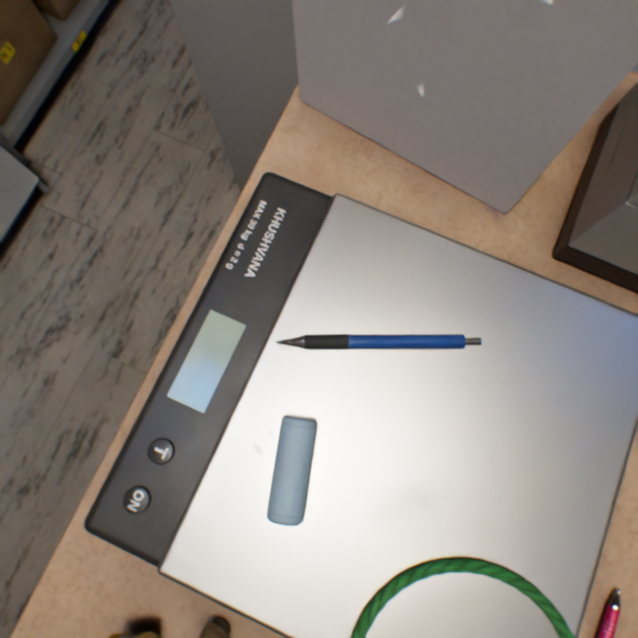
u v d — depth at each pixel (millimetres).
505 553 293
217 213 1435
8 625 1185
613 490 301
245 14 747
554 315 327
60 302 1372
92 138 1491
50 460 1274
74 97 1524
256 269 351
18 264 1398
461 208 412
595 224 333
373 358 320
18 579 1209
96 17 1491
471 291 331
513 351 321
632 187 299
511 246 404
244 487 301
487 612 286
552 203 413
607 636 329
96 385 1319
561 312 327
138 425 327
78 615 340
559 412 312
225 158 1477
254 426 310
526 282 332
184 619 340
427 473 303
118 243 1413
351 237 339
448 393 315
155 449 318
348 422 310
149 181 1458
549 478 303
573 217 386
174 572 290
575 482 302
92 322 1359
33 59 1390
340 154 423
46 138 1491
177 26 1586
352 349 321
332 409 312
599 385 316
